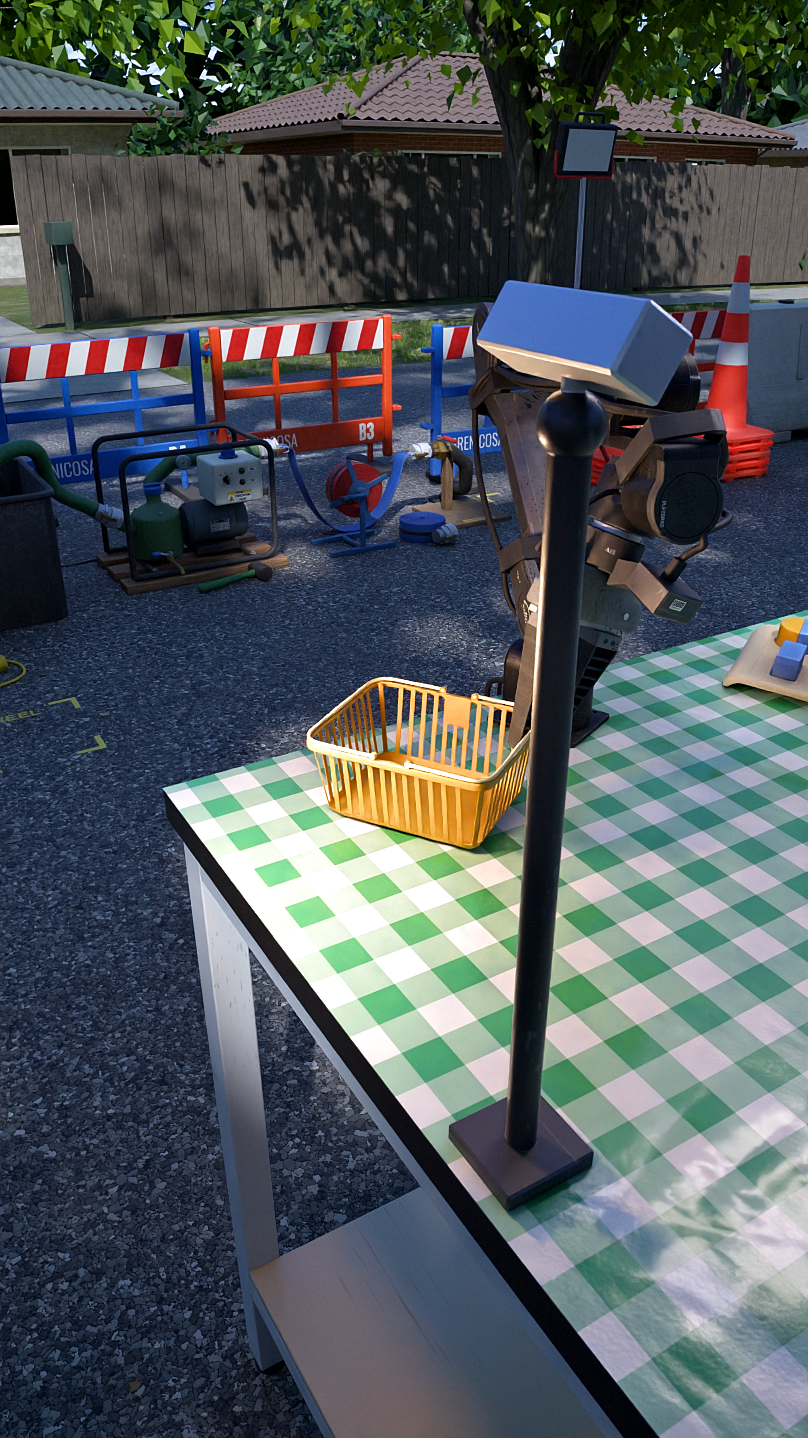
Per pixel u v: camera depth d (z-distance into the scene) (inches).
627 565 32.02
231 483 155.99
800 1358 18.80
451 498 188.48
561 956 29.15
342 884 32.20
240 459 156.51
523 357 15.62
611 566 32.49
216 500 155.96
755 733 40.89
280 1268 47.74
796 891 31.72
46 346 177.88
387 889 31.97
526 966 20.33
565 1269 20.57
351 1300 46.31
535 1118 22.34
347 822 35.32
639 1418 18.07
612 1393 18.73
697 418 29.36
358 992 27.88
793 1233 21.20
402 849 33.88
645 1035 26.39
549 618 17.00
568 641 17.15
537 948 20.05
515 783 35.04
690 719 41.97
